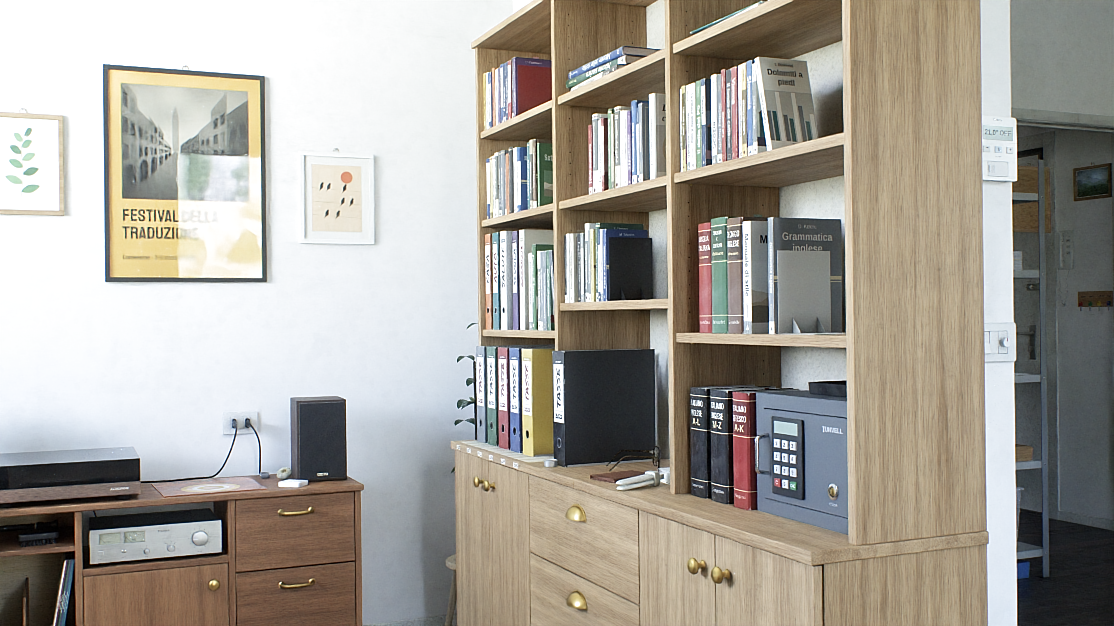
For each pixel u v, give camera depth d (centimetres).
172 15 388.4
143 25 384.6
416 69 423.6
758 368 270.8
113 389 380.0
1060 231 631.4
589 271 307.8
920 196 207.8
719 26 242.9
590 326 326.6
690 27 263.7
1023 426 660.1
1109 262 604.1
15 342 368.1
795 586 203.0
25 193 368.9
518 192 355.5
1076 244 623.7
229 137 395.2
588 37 326.9
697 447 257.4
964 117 212.2
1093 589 476.5
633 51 292.6
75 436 375.2
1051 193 637.6
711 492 252.5
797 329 227.7
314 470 373.8
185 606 346.6
